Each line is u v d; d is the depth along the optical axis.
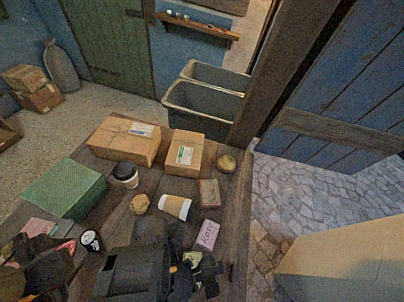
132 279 0.156
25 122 1.583
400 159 2.214
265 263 1.193
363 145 0.553
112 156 0.541
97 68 1.921
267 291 1.097
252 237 1.289
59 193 0.395
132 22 1.445
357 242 0.760
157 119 1.906
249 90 0.519
